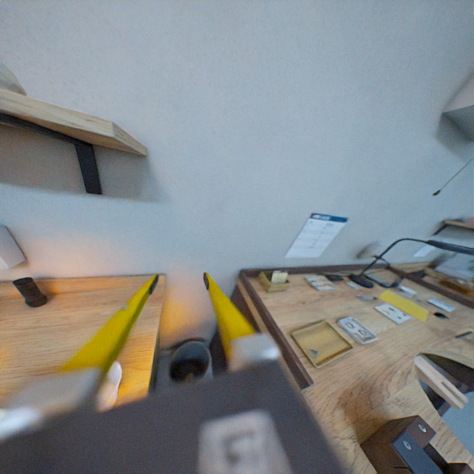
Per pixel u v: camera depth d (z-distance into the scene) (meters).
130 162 0.293
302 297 0.567
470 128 0.472
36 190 0.278
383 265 1.003
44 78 0.209
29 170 0.259
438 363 0.574
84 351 0.057
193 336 0.850
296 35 0.254
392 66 0.323
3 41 0.185
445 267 1.221
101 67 0.217
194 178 0.344
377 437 0.232
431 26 0.301
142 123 0.265
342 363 0.355
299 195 0.462
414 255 1.092
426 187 0.629
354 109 0.355
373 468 0.217
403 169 0.525
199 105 0.272
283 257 0.637
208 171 0.344
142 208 0.351
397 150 0.466
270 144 0.348
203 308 0.699
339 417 0.263
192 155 0.316
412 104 0.389
